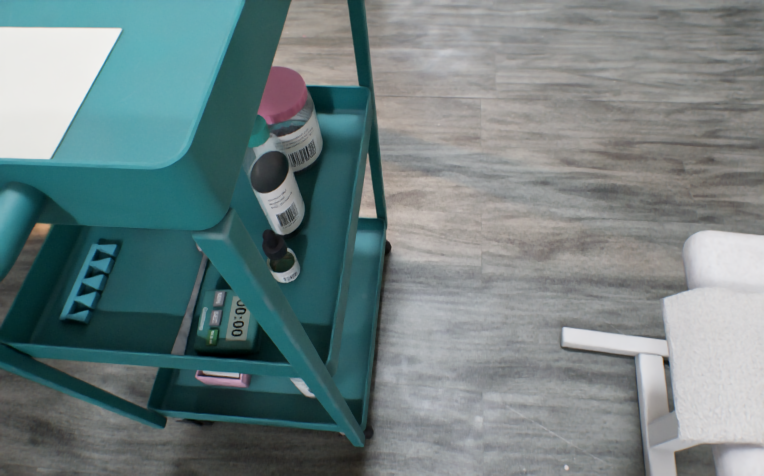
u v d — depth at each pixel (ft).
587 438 2.761
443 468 2.725
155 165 0.600
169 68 0.917
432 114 4.076
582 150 3.796
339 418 1.931
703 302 1.668
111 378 3.092
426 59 4.420
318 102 2.294
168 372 2.793
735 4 4.563
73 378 1.975
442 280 3.304
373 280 3.065
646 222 3.442
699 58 4.231
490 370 2.983
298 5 4.930
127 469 2.816
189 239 2.010
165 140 0.825
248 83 0.793
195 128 0.630
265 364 1.577
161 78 0.904
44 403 3.036
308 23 4.776
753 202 3.475
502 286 3.258
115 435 2.915
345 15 4.806
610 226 3.442
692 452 2.695
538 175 3.699
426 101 4.155
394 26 4.679
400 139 3.957
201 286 1.897
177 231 2.033
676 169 3.656
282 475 2.753
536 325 3.109
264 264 0.911
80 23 1.003
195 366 1.682
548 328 3.095
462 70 4.321
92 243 2.027
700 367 1.587
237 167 0.766
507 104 4.085
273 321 1.033
